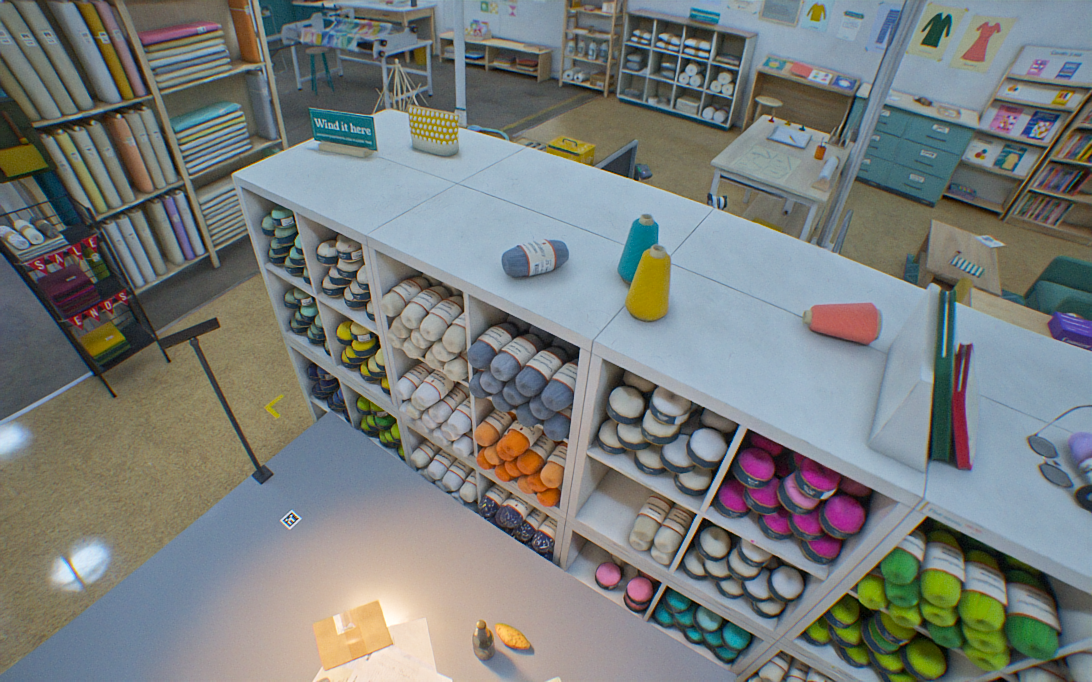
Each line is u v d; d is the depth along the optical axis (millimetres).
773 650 1468
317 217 1582
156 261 3657
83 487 2589
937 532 1073
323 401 2512
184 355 3368
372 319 1751
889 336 1256
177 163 3482
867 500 1169
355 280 1730
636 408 1303
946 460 941
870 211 5382
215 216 3948
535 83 7895
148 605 1484
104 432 2862
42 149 2692
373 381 2039
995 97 5026
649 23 6837
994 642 960
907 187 5619
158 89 3154
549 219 1574
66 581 2230
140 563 2317
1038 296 3717
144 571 1559
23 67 2603
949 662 1187
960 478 946
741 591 1451
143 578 1543
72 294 2661
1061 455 995
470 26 8177
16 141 2587
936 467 965
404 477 1905
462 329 1488
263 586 1565
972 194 5579
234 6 3438
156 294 3839
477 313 1441
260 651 1420
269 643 1439
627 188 1749
